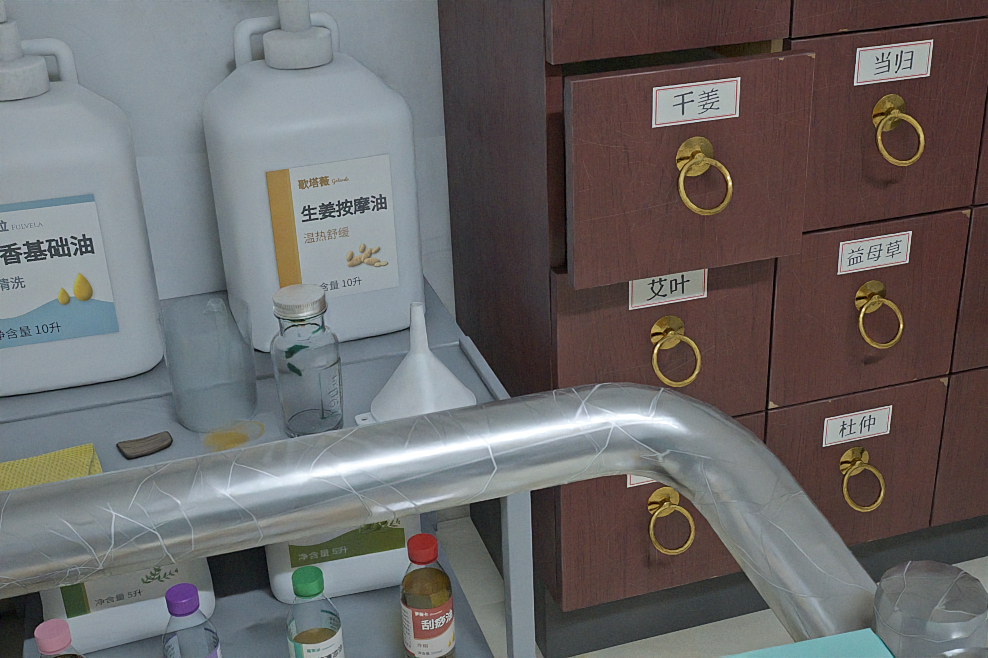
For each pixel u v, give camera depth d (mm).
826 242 1278
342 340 1366
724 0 1135
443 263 1604
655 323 1254
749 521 272
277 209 1279
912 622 236
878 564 1581
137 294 1283
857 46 1196
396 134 1297
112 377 1302
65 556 251
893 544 1575
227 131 1254
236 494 259
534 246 1248
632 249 1154
